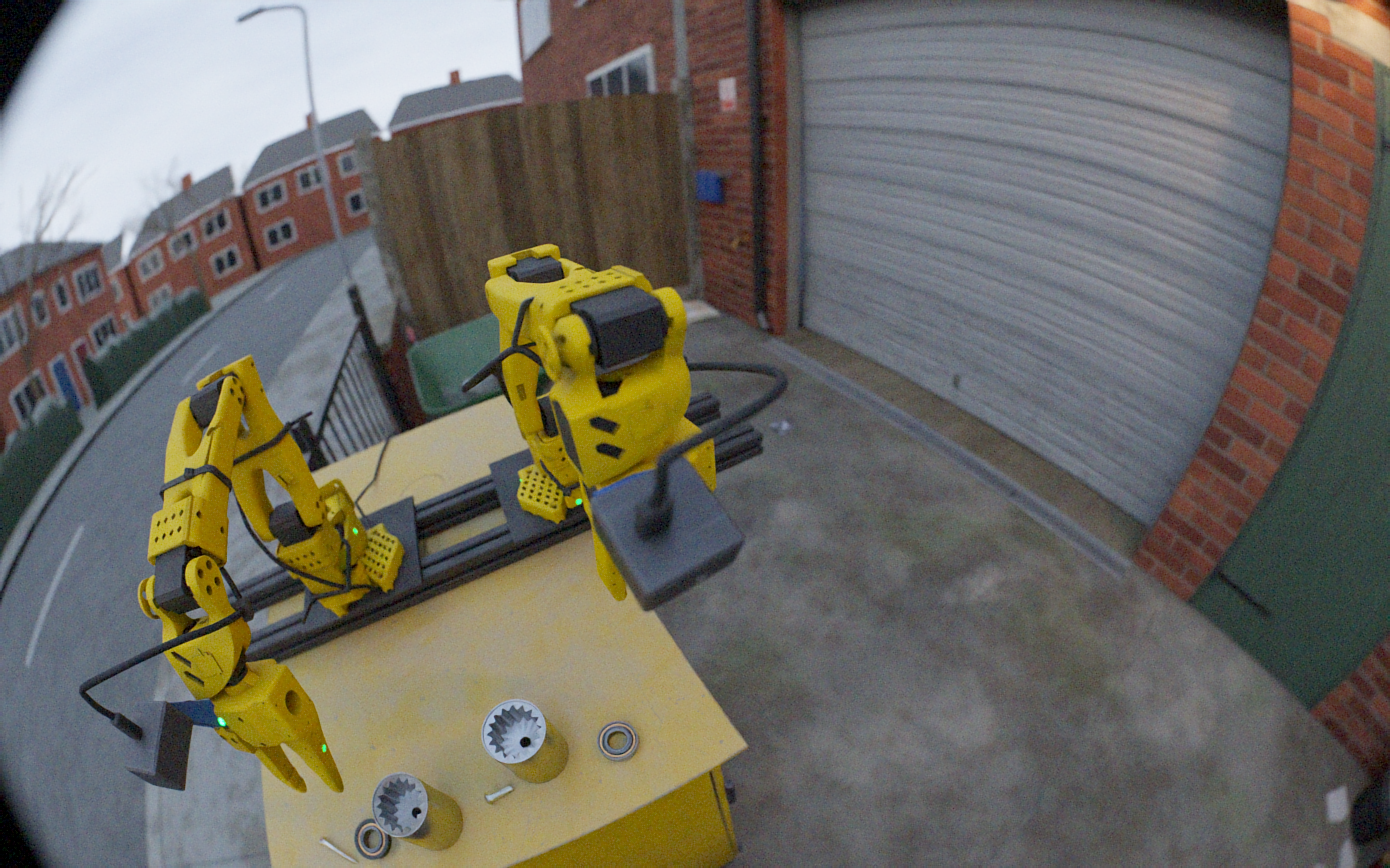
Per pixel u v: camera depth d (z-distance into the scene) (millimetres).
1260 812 522
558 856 284
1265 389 822
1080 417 1721
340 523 355
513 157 2376
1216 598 1103
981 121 1521
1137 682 1053
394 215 2149
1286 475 802
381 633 370
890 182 2090
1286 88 414
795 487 1906
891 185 2093
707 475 256
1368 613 474
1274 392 794
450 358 2018
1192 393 1224
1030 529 1634
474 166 2279
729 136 2607
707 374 2692
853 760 1049
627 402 204
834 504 1818
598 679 349
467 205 2375
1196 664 1028
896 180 2047
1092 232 1357
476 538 433
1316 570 705
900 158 1963
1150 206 1108
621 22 3580
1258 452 890
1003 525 1665
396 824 208
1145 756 858
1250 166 696
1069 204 1388
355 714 299
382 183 2006
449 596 411
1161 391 1344
